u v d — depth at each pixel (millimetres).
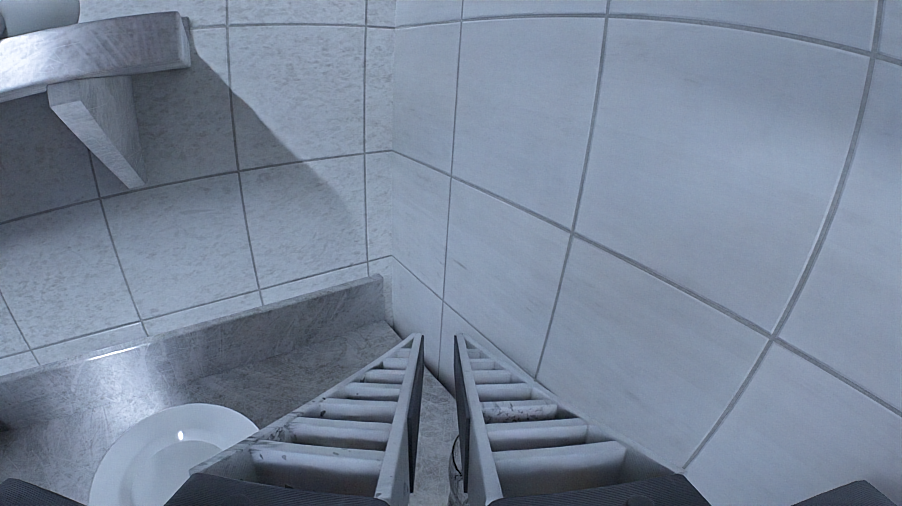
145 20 151
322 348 645
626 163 288
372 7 493
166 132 400
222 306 540
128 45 151
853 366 160
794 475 194
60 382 381
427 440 492
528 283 419
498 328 482
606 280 330
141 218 418
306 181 550
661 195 269
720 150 222
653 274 289
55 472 313
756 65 185
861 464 150
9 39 105
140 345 455
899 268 132
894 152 126
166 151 410
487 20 374
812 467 182
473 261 496
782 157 187
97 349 427
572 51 302
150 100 372
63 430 375
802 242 185
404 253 659
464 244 505
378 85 554
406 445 78
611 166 301
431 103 495
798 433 194
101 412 427
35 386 354
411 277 657
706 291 251
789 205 189
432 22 451
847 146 150
